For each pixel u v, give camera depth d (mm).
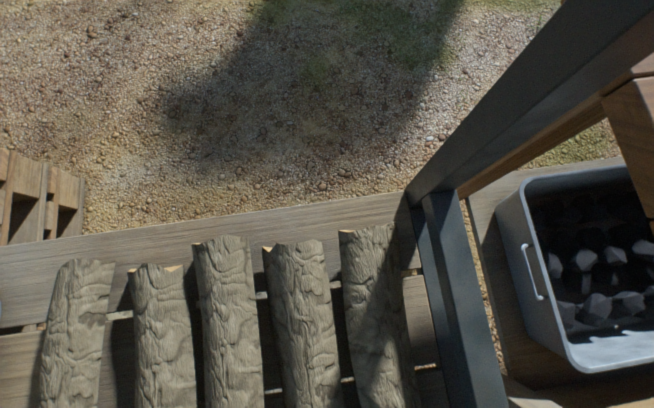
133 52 1245
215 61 1236
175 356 339
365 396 332
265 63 1235
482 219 801
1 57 1236
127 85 1207
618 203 759
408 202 419
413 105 1192
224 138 1153
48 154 1133
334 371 343
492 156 239
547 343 648
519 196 658
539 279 641
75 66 1228
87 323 342
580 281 709
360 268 355
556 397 656
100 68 1226
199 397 358
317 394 328
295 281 348
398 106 1191
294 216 413
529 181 663
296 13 1298
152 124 1166
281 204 1092
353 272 356
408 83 1217
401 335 348
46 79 1212
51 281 389
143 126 1163
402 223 411
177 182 1109
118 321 378
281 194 1101
